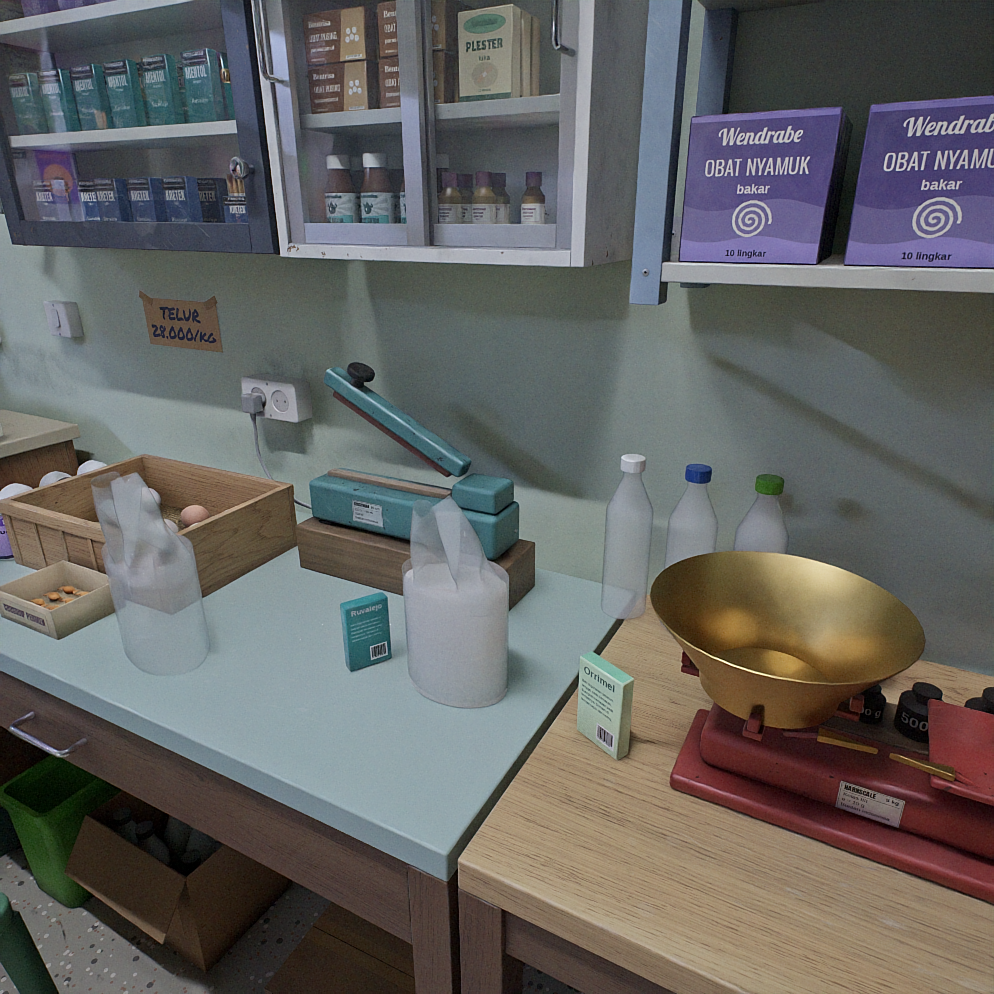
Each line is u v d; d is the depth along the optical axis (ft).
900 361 2.689
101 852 4.438
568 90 2.443
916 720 2.423
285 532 3.892
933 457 2.743
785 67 2.557
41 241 4.026
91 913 4.817
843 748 2.187
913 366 2.675
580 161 2.434
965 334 2.567
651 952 1.810
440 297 3.526
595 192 2.526
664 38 2.053
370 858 2.294
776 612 2.403
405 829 2.157
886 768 2.109
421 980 2.350
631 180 2.823
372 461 4.092
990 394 2.592
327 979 4.048
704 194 2.181
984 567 2.787
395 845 2.174
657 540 3.407
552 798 2.268
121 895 4.286
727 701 2.102
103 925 4.736
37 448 4.900
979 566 2.794
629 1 2.497
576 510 3.563
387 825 2.172
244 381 4.189
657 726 2.584
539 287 3.265
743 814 2.209
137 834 4.496
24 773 4.827
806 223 2.086
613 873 2.013
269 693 2.769
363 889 2.372
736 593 2.434
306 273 3.868
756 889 1.966
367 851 2.289
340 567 3.599
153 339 4.623
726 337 2.953
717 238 2.206
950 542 2.814
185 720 2.625
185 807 2.768
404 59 2.626
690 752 2.376
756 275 2.149
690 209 2.213
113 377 4.954
